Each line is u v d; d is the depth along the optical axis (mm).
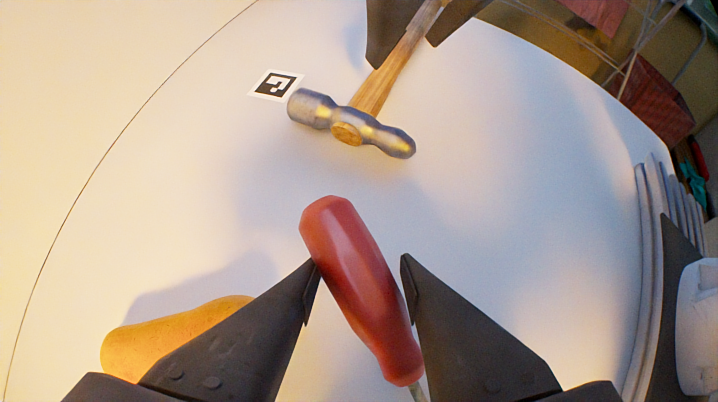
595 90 186
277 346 80
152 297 207
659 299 69
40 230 239
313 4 331
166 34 281
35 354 210
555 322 131
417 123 218
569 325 125
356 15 301
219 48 322
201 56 324
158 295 207
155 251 222
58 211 256
